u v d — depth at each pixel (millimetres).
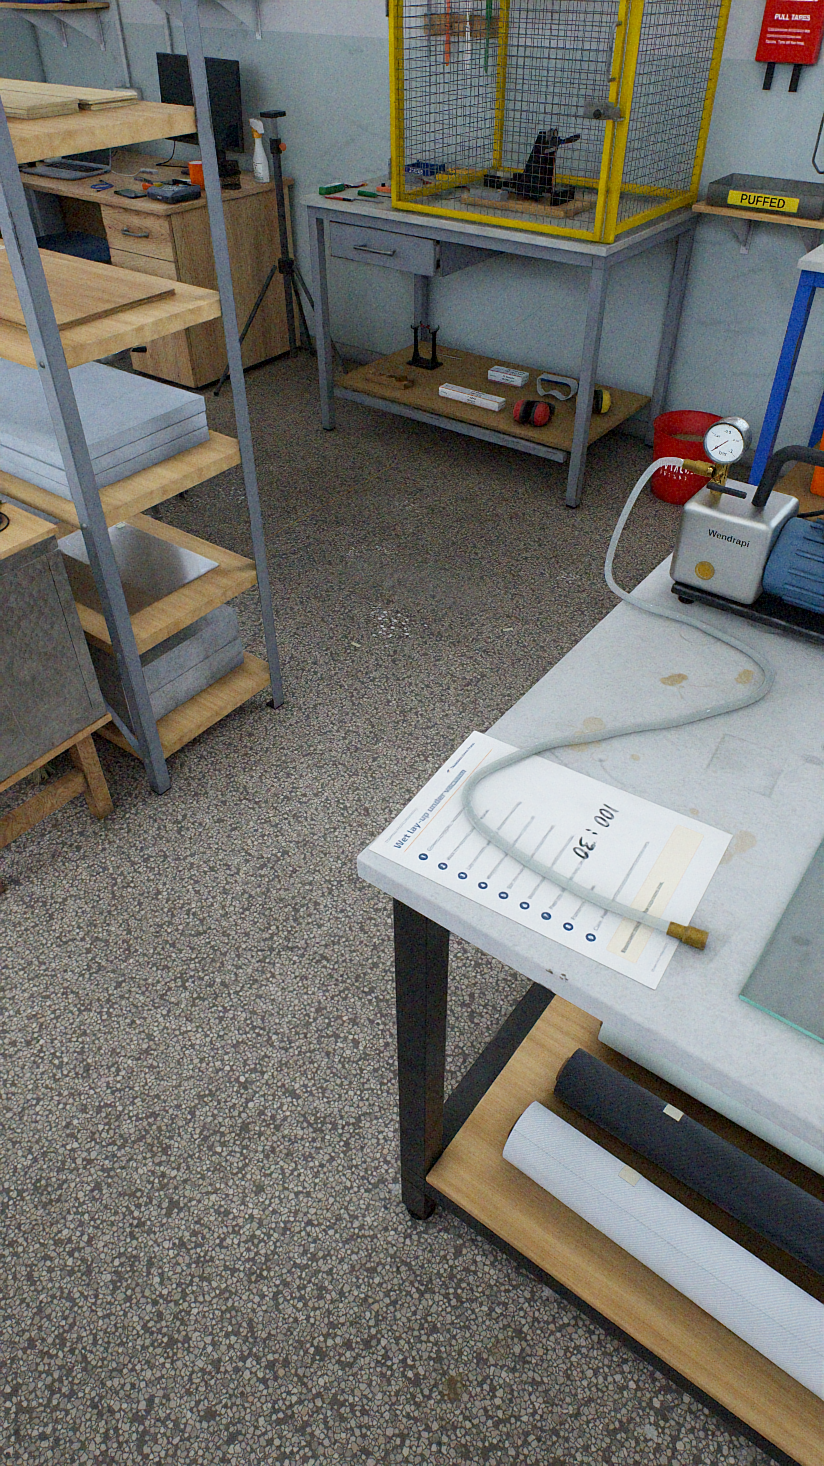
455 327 3954
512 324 3784
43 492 1789
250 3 3688
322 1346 1321
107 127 1440
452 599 2809
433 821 928
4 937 1863
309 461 3551
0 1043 1684
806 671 1117
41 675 1754
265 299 4175
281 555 3011
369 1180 1497
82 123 1442
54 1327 1340
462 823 926
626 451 3612
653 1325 1183
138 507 1784
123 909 1916
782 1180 1248
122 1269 1398
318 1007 1739
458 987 1772
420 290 3886
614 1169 1246
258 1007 1740
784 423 3339
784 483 2957
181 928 1879
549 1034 1497
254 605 2786
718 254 3171
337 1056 1663
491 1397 1274
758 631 1181
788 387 2616
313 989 1769
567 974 792
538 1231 1269
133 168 4191
